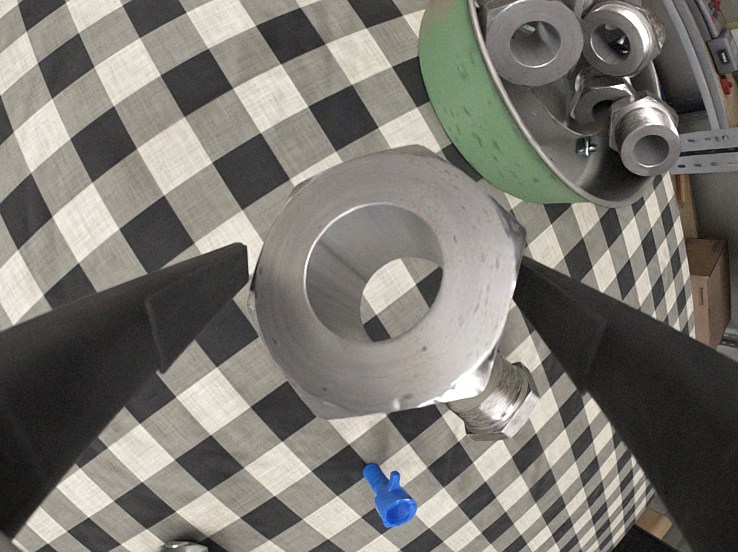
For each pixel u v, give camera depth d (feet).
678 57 2.315
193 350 0.761
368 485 0.952
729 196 2.594
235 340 0.793
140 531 0.732
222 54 0.707
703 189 2.878
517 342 1.077
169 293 0.201
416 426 0.982
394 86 0.857
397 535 1.014
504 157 0.802
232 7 0.695
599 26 0.711
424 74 0.850
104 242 0.668
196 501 0.786
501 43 0.615
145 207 0.695
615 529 1.666
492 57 0.647
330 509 0.920
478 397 0.845
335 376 0.275
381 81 0.844
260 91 0.750
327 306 0.338
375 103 0.846
